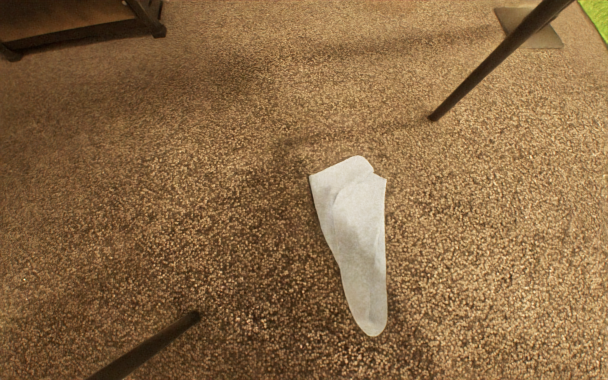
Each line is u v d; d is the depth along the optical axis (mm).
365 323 325
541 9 209
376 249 355
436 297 346
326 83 466
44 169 411
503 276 355
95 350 323
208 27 517
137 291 349
